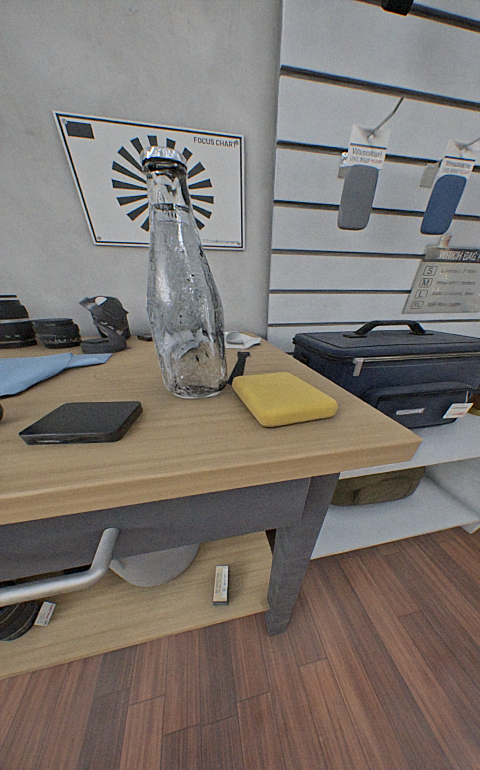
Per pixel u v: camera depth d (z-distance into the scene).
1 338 0.413
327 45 0.370
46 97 0.359
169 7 0.337
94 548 0.177
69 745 0.418
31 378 0.251
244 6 0.349
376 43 0.379
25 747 0.417
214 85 0.385
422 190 0.508
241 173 0.447
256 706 0.458
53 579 0.138
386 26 0.371
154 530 0.180
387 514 0.754
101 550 0.153
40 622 0.450
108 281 0.506
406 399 0.426
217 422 0.184
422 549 0.740
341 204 0.438
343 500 0.725
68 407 0.187
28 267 0.466
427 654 0.525
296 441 0.160
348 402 0.218
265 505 0.191
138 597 0.500
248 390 0.200
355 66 0.388
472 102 0.444
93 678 0.491
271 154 0.445
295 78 0.383
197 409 0.204
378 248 0.556
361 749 0.415
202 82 0.381
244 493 0.176
